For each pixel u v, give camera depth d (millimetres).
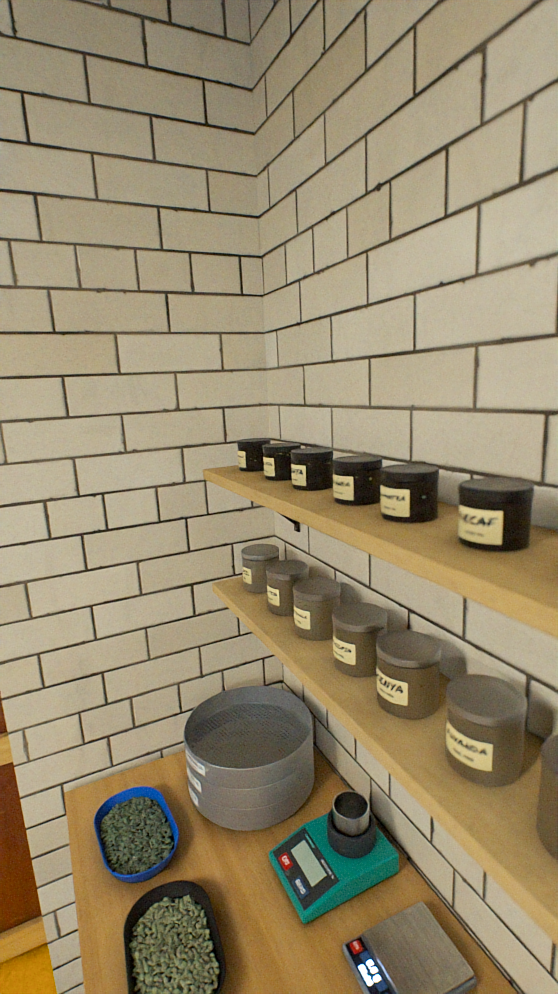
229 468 1214
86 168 1044
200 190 1149
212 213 1170
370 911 915
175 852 1051
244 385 1277
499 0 595
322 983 809
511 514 540
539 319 605
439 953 818
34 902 1703
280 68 1040
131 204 1092
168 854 1026
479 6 619
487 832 546
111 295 1107
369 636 828
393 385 860
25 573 1129
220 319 1221
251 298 1245
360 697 790
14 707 1169
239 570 1363
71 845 1079
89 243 1070
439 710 751
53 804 1250
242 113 1160
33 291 1041
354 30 825
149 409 1185
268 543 1387
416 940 838
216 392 1248
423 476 662
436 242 732
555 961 718
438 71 687
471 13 630
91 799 1199
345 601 1101
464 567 512
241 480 1050
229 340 1240
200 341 1209
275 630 1020
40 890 1275
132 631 1261
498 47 604
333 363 1015
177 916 903
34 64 976
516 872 501
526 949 765
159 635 1295
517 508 539
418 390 807
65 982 1351
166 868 1016
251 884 976
